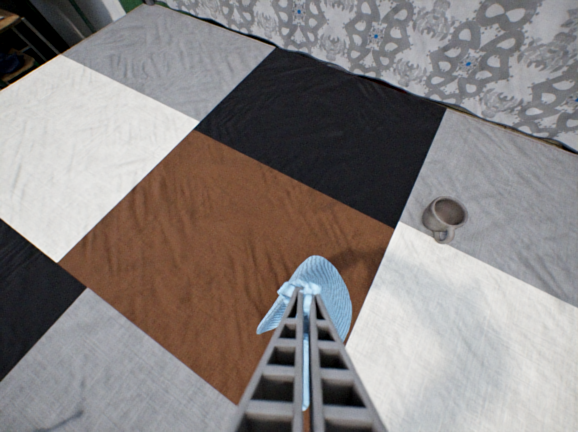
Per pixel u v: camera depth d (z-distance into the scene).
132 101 0.563
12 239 0.414
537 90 0.443
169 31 0.688
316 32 0.570
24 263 0.396
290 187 0.457
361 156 0.488
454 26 0.426
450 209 0.397
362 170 0.473
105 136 0.516
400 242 0.408
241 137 0.512
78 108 0.554
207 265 0.393
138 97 0.569
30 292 0.376
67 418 0.308
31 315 0.361
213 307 0.365
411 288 0.375
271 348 0.070
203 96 0.569
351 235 0.414
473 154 0.489
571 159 0.482
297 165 0.479
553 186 0.455
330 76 0.598
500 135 0.511
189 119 0.536
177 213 0.434
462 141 0.504
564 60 0.392
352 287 0.376
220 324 0.354
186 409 0.311
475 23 0.411
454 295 0.370
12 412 0.311
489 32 0.414
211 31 0.687
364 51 0.543
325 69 0.610
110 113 0.546
